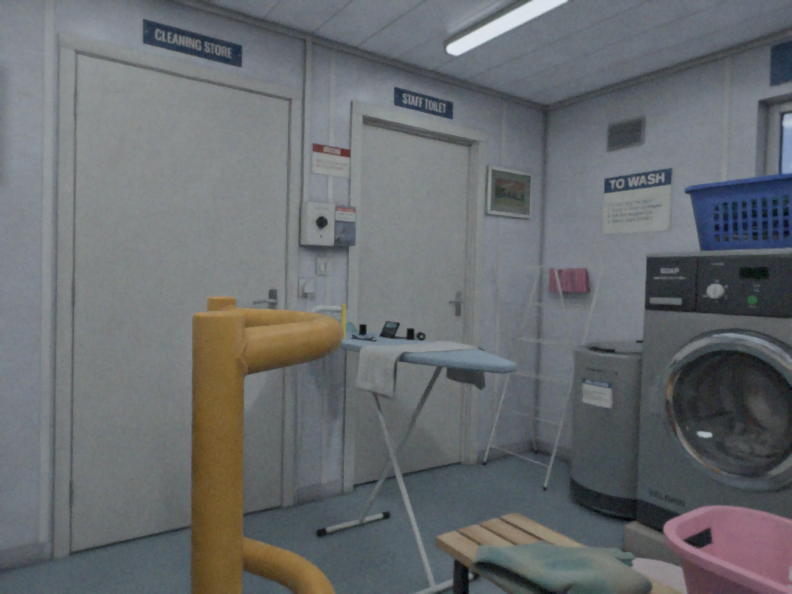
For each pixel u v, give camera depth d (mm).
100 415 2246
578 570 1190
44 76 2096
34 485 2124
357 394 3004
